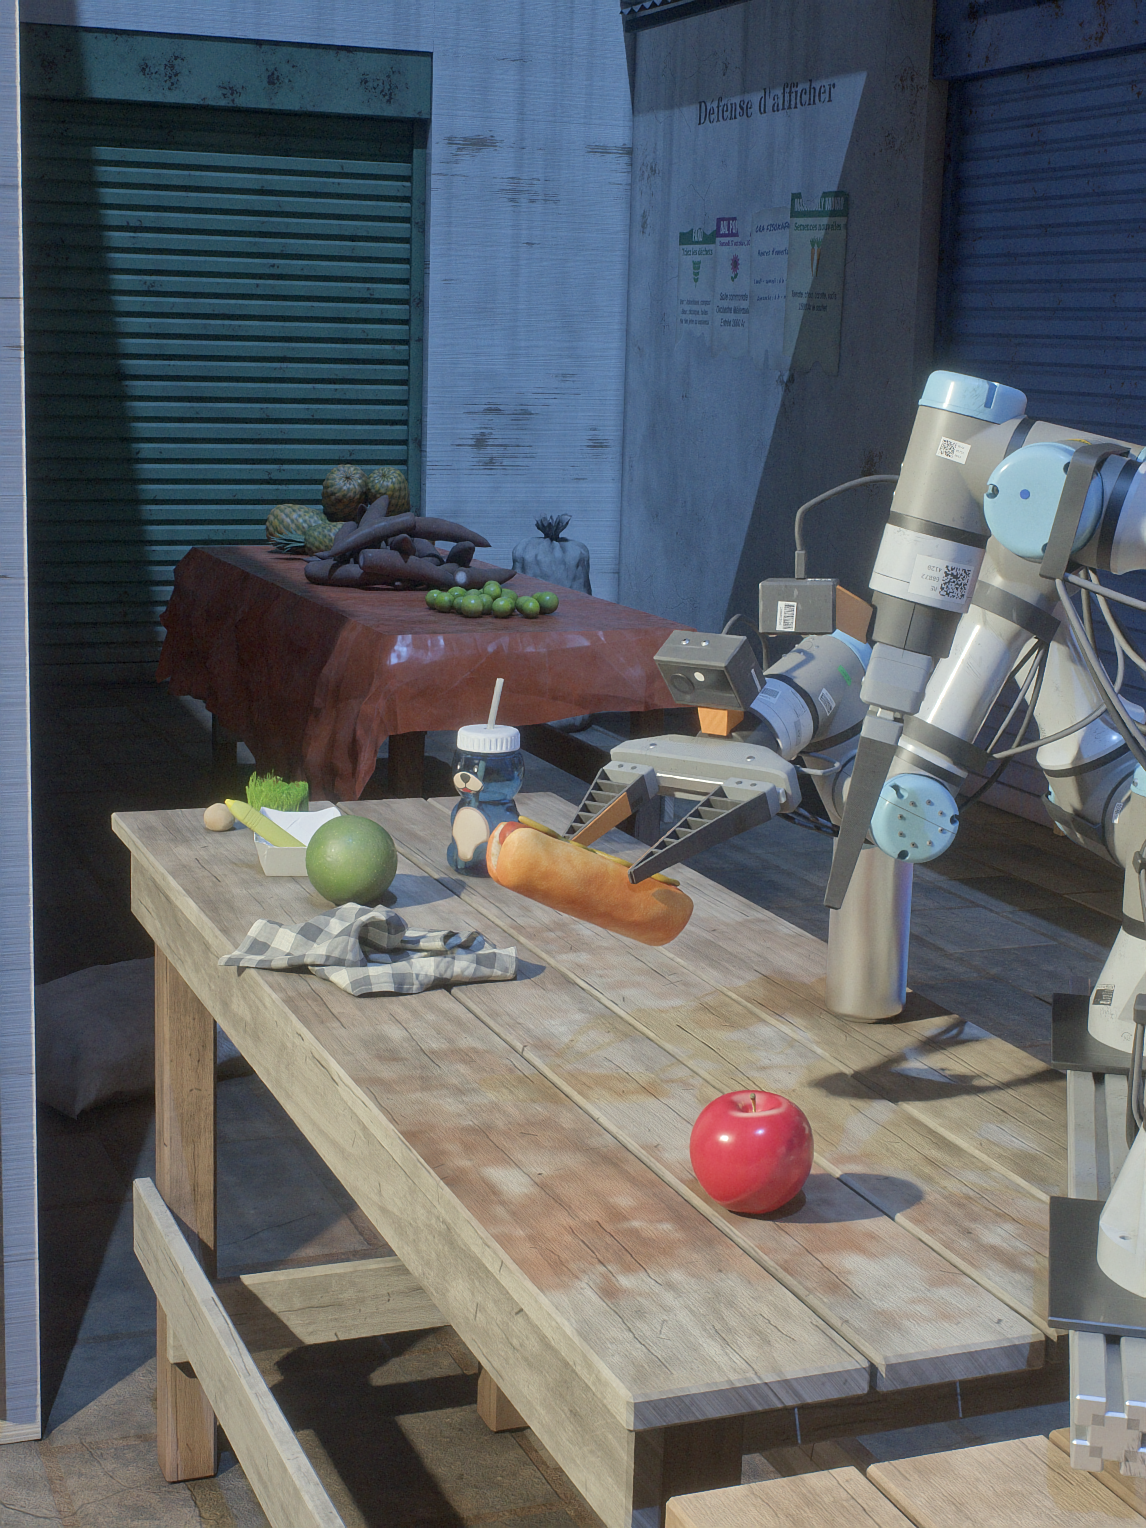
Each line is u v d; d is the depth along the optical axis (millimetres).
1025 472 1235
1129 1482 1196
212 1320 2288
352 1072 1722
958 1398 1429
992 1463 1211
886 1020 1887
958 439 1369
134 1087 3928
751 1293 1345
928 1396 1420
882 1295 1346
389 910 1992
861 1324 1306
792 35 7458
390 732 4707
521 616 5104
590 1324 1297
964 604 1395
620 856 2457
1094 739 1747
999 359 6542
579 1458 1327
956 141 6689
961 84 6661
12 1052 2663
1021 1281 1373
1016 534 1242
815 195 7355
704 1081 1723
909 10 6759
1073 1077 1627
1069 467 1224
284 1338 2655
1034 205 6365
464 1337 1519
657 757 1668
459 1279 1524
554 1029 1840
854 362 7159
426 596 5181
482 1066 1744
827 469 7355
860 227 7088
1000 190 6501
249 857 2402
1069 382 6221
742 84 7814
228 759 6496
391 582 5631
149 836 2486
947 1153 1585
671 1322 1302
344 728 4805
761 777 1610
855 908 1861
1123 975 1680
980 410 1365
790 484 7602
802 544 1430
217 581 6102
